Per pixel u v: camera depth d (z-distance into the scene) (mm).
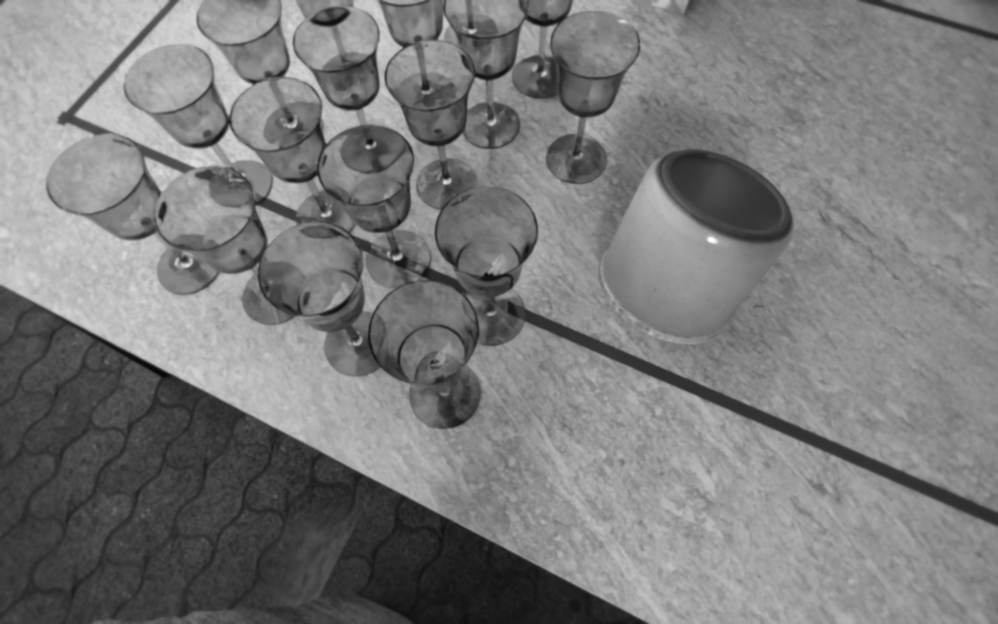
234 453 1440
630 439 622
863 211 720
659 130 776
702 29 843
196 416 1479
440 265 709
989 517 582
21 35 880
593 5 867
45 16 894
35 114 819
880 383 637
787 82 801
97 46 866
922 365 644
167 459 1441
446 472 615
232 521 1382
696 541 582
